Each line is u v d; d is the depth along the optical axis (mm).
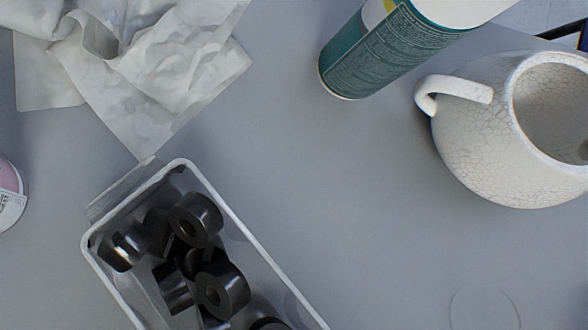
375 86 368
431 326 364
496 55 363
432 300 369
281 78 415
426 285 372
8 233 379
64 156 396
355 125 405
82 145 399
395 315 366
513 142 321
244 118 406
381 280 372
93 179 391
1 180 302
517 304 368
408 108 409
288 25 429
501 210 387
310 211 386
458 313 366
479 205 388
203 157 397
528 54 338
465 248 379
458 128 352
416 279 373
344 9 433
